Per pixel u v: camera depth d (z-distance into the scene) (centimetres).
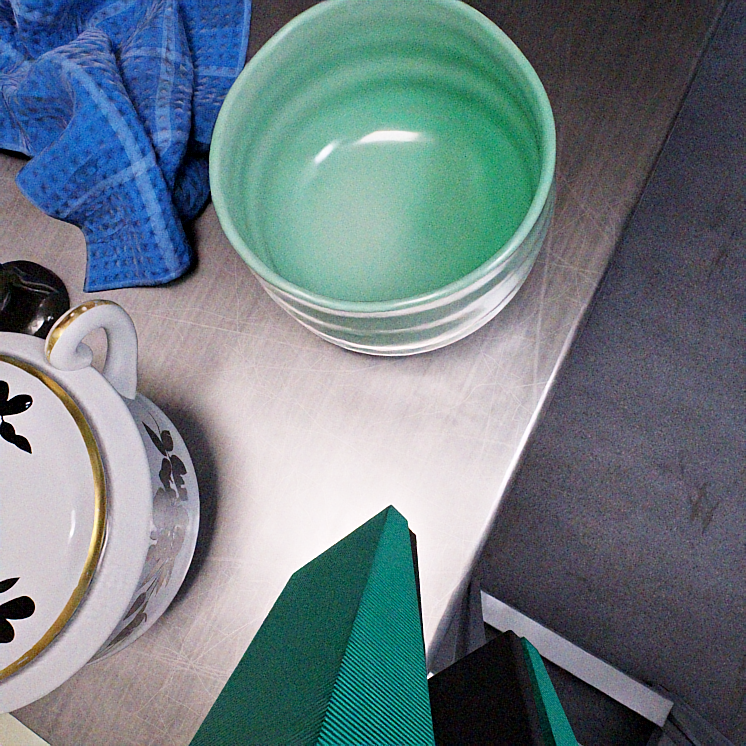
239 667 5.8
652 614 109.4
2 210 33.5
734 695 105.8
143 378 30.9
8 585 19.2
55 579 19.5
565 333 29.0
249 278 31.2
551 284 29.4
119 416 21.7
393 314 22.5
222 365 30.6
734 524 110.3
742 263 117.8
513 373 28.9
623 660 108.7
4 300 28.8
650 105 30.3
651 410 115.2
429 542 28.1
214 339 30.9
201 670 28.3
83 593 20.0
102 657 25.1
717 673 106.7
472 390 29.0
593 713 107.8
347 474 29.0
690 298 117.8
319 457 29.3
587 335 118.8
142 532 21.0
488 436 28.6
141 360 31.1
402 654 5.1
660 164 122.8
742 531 110.0
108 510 20.5
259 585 28.6
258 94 25.4
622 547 111.8
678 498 112.1
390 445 29.0
